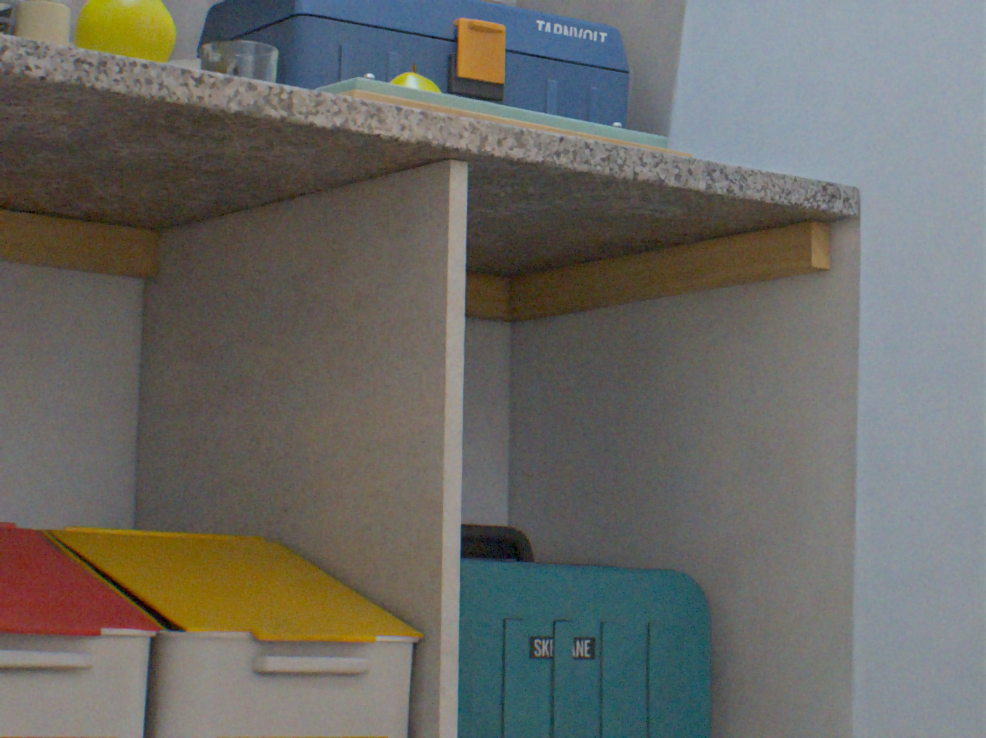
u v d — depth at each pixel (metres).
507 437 2.845
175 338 2.507
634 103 2.769
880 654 2.398
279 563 2.238
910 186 2.455
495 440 2.833
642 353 2.703
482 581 2.311
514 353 2.860
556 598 2.364
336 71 2.422
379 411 2.241
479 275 2.816
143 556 2.149
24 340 2.473
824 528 2.474
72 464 2.487
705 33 2.701
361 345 2.275
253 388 2.393
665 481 2.649
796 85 2.590
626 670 2.405
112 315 2.541
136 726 1.957
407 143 2.158
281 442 2.347
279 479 2.341
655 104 2.744
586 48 2.614
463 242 2.212
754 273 2.557
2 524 2.128
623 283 2.700
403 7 2.483
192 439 2.459
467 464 2.803
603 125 2.392
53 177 2.297
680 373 2.655
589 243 2.636
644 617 2.429
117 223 2.523
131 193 2.371
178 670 1.993
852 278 2.494
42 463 2.465
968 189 2.401
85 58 1.960
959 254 2.398
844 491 2.462
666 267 2.654
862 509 2.441
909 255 2.444
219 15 2.537
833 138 2.540
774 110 2.608
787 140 2.588
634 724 2.402
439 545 2.153
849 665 2.425
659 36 2.755
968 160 2.406
